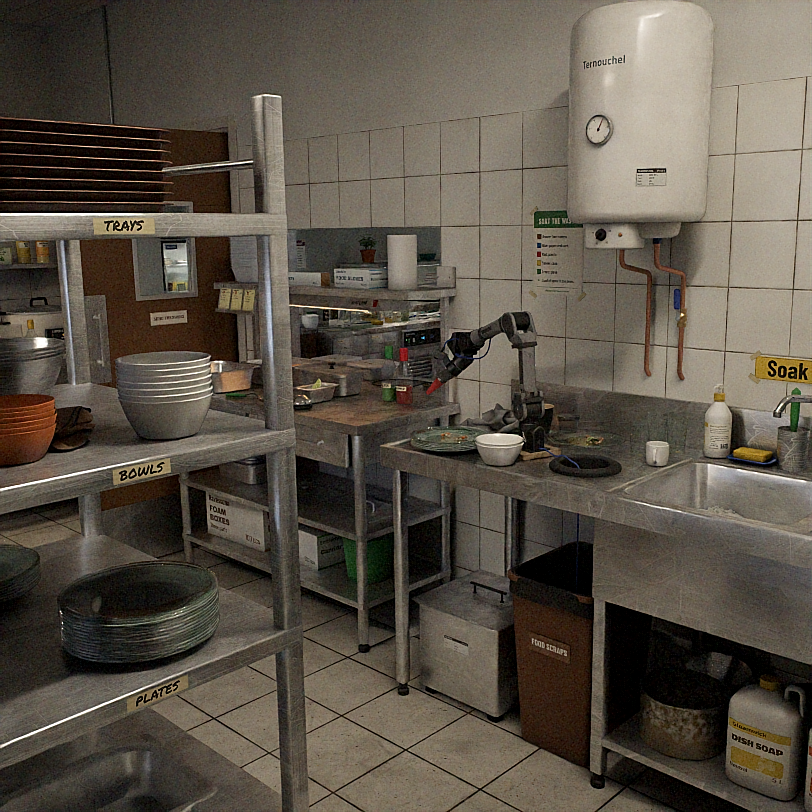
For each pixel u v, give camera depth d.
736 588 2.234
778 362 2.759
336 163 3.988
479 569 3.398
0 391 1.651
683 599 2.341
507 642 2.953
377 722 3.006
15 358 1.635
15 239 1.159
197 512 4.646
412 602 3.968
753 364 2.816
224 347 4.644
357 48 3.799
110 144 1.338
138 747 1.724
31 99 5.603
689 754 2.474
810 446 2.706
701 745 2.468
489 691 2.967
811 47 2.566
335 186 4.014
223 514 4.198
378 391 3.978
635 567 2.428
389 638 3.622
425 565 3.849
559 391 3.309
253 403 3.744
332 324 7.041
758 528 2.146
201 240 4.472
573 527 3.383
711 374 2.916
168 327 4.400
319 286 3.857
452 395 3.710
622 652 2.758
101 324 4.093
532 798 2.594
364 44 3.767
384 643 3.579
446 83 3.496
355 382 3.880
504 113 3.329
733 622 2.253
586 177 2.642
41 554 1.956
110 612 1.496
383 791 2.637
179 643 1.451
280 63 4.150
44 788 1.613
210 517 4.275
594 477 2.636
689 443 2.979
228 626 1.586
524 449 2.886
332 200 4.041
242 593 4.094
